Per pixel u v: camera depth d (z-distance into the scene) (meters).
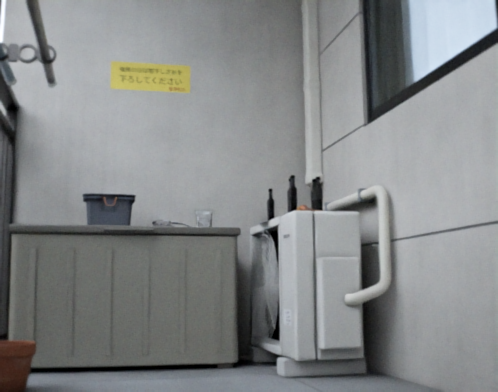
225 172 2.873
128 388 1.896
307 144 2.867
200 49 2.928
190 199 2.820
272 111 2.964
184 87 2.885
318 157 2.838
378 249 2.237
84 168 2.736
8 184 2.635
